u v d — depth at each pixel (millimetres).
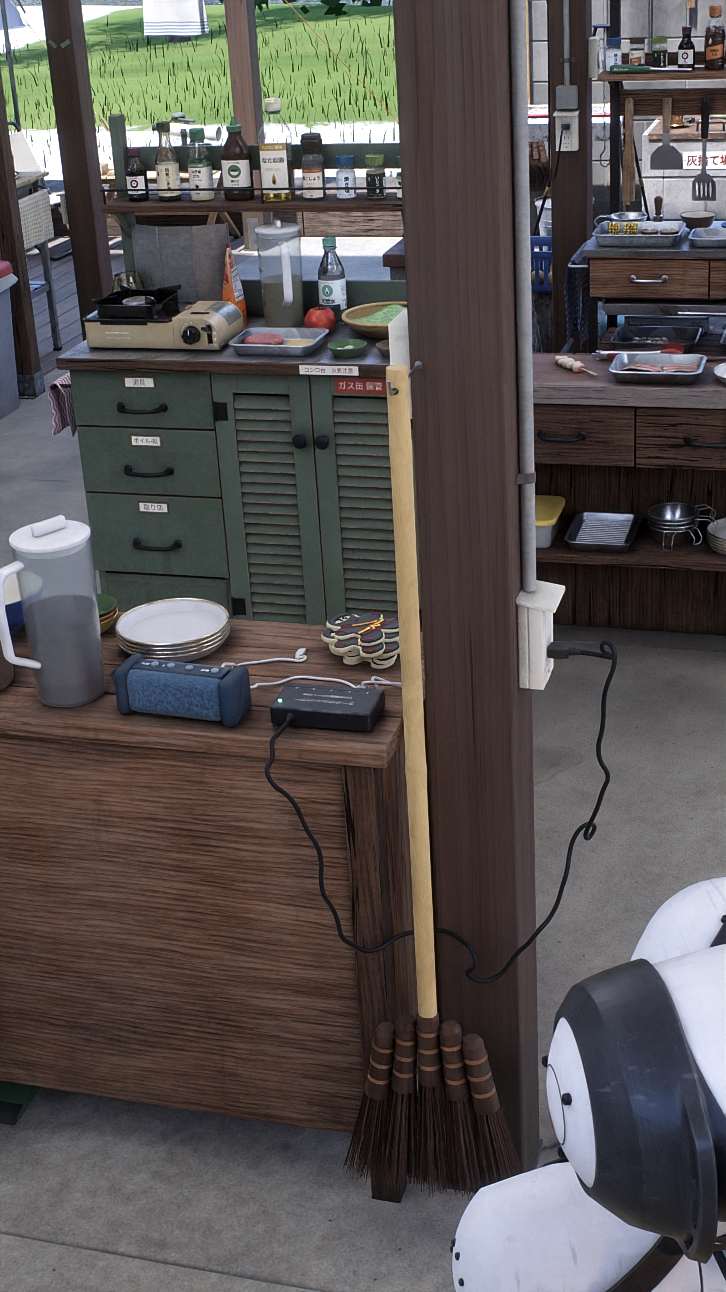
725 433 3862
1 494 5654
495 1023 2445
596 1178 668
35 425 6344
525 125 1969
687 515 4144
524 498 2156
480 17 1880
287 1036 2511
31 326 6610
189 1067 2591
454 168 1957
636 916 3228
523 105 1958
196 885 2442
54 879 2511
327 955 2428
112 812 2430
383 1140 2447
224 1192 2616
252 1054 2545
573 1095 673
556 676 4181
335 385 3935
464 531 2142
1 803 2480
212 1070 2580
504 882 2341
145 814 2415
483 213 1969
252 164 4180
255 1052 2541
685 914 786
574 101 5487
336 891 2377
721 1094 644
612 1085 656
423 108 1939
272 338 4029
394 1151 2459
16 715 2388
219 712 2310
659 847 3445
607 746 3843
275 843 2372
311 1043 2504
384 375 3860
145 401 4089
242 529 4159
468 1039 2335
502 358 2036
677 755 3786
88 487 4231
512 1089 2486
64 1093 2851
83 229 7026
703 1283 927
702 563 4006
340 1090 2526
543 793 3668
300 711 2292
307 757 2276
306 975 2454
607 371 3990
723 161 7927
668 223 5317
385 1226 2532
